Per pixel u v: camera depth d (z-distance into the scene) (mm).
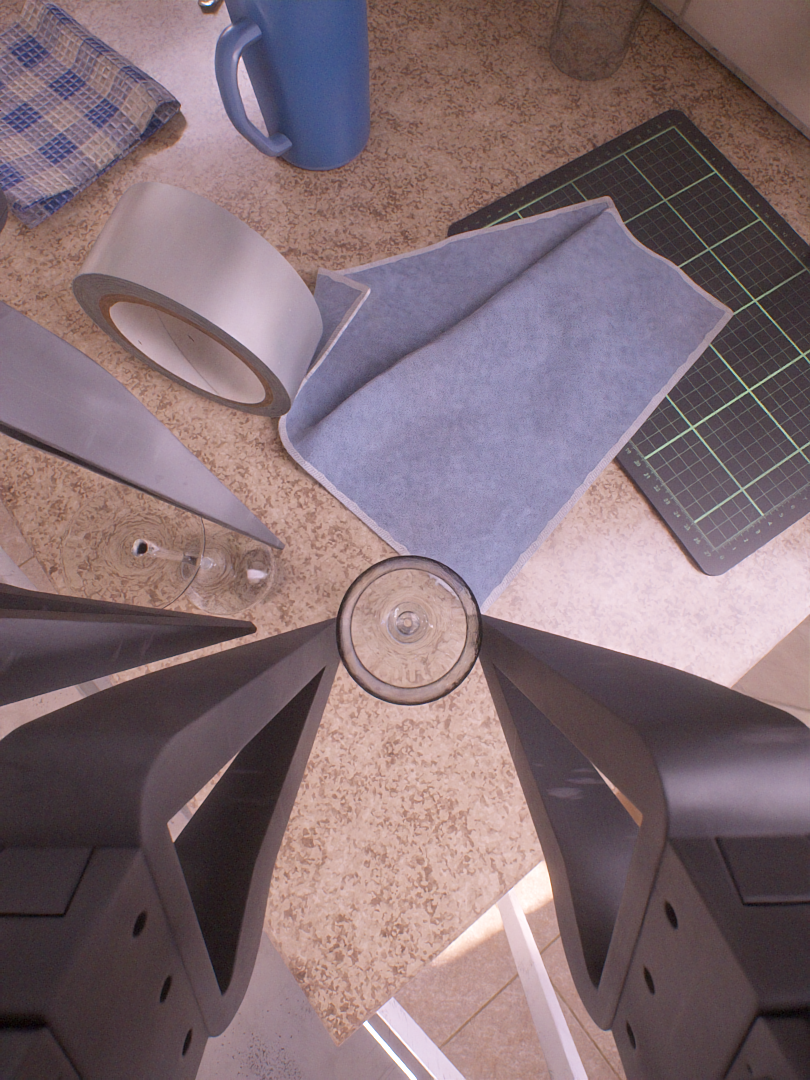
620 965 51
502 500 255
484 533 250
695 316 276
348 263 287
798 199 302
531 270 266
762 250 289
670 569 250
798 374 272
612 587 248
